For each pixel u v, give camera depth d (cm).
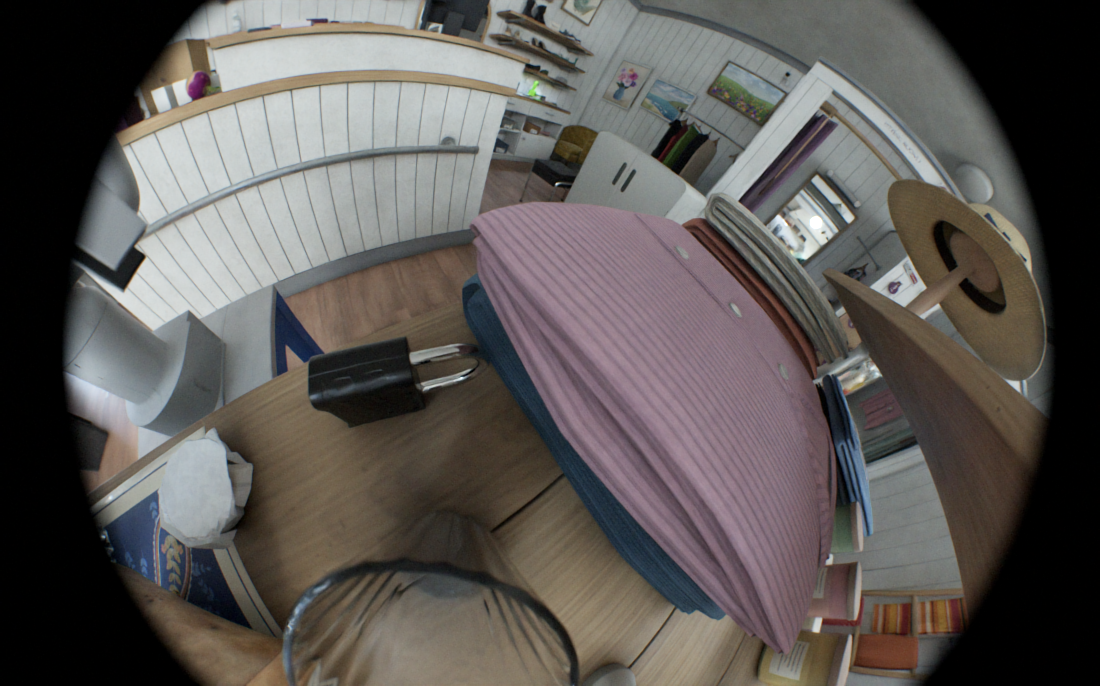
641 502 7.3
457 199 101.0
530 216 10.1
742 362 10.1
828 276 29.1
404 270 104.5
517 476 13.2
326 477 8.3
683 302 10.6
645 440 7.3
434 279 109.5
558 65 163.2
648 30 119.2
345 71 23.6
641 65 155.7
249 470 5.4
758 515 5.4
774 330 17.8
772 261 23.6
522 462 13.8
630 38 138.3
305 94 21.0
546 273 8.2
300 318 68.5
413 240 103.8
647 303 9.0
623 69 171.8
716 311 12.1
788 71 61.4
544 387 9.7
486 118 70.9
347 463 9.3
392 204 79.5
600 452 7.9
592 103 229.3
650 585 11.6
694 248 18.7
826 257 132.9
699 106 151.2
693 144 151.6
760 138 74.7
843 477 20.5
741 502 5.6
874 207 74.7
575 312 7.6
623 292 8.9
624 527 10.4
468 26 40.9
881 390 101.2
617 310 8.2
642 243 12.8
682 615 10.4
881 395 94.3
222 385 11.2
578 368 8.0
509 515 11.8
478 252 11.7
